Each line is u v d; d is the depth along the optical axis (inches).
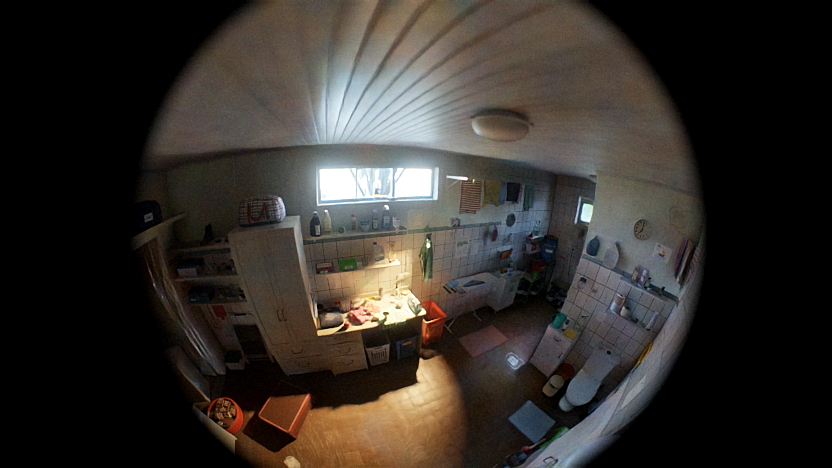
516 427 53.23
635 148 20.47
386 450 46.70
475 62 13.01
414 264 104.63
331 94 20.75
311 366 75.78
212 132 22.69
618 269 57.04
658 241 39.89
